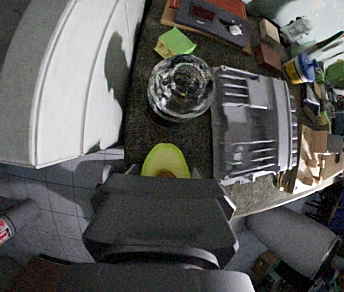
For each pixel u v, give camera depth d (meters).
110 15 0.059
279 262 1.262
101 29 0.055
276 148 0.194
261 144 0.212
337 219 1.114
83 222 0.902
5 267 0.530
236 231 1.267
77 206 0.883
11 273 0.538
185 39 0.146
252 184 0.235
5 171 0.666
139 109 0.177
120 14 0.072
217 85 0.184
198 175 0.140
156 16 0.162
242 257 1.387
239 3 0.179
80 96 0.056
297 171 0.253
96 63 0.065
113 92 0.116
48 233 0.818
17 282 0.368
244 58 0.206
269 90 0.184
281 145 0.193
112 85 0.108
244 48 0.194
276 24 0.219
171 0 0.151
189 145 0.197
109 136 0.123
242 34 0.164
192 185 0.095
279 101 0.184
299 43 0.259
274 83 0.179
